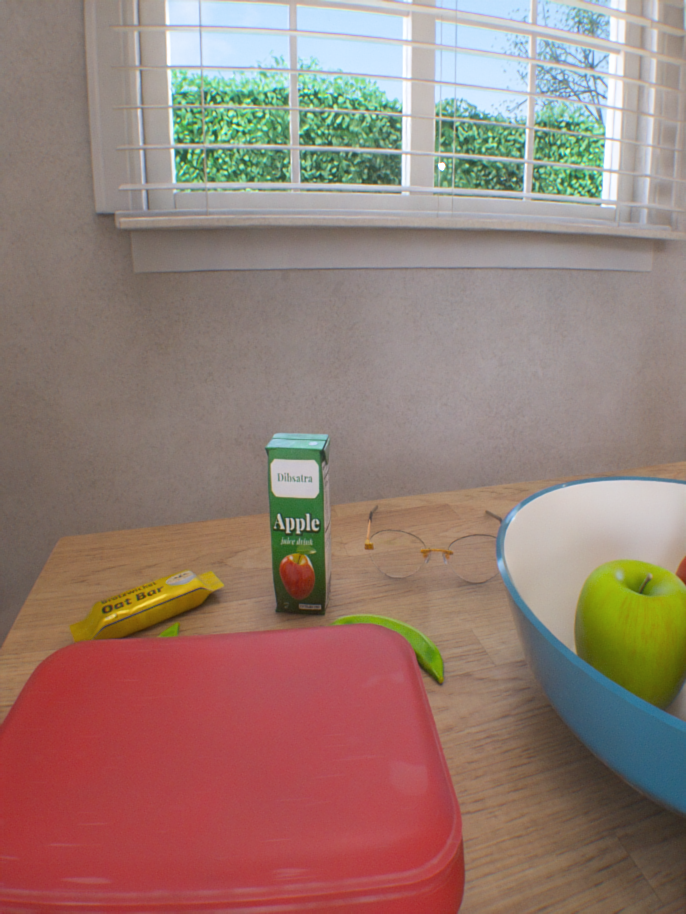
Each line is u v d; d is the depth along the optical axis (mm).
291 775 198
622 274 1274
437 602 442
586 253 1219
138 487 1104
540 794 278
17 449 1021
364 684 242
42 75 871
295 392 1139
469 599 446
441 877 173
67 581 469
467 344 1214
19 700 230
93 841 170
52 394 1014
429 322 1178
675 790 216
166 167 1007
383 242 1094
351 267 1090
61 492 1064
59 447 1042
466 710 335
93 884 159
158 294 1021
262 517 589
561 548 410
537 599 375
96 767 198
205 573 465
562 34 1018
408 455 1246
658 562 420
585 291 1259
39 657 375
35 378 998
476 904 227
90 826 175
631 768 231
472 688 353
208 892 162
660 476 692
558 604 387
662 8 1112
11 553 1066
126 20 873
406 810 185
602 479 431
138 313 1020
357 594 453
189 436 1105
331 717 225
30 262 945
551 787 281
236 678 246
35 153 901
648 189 1225
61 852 165
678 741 200
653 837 249
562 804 271
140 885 160
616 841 249
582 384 1322
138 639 274
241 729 218
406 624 398
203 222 903
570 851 247
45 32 854
